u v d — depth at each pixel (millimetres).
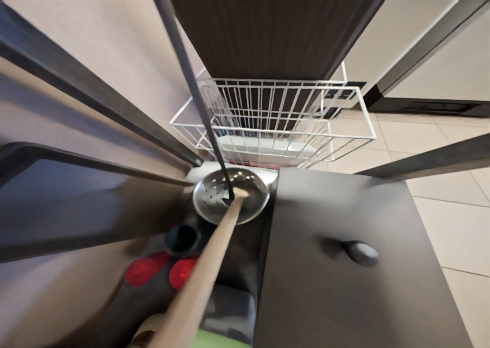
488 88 539
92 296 266
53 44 113
